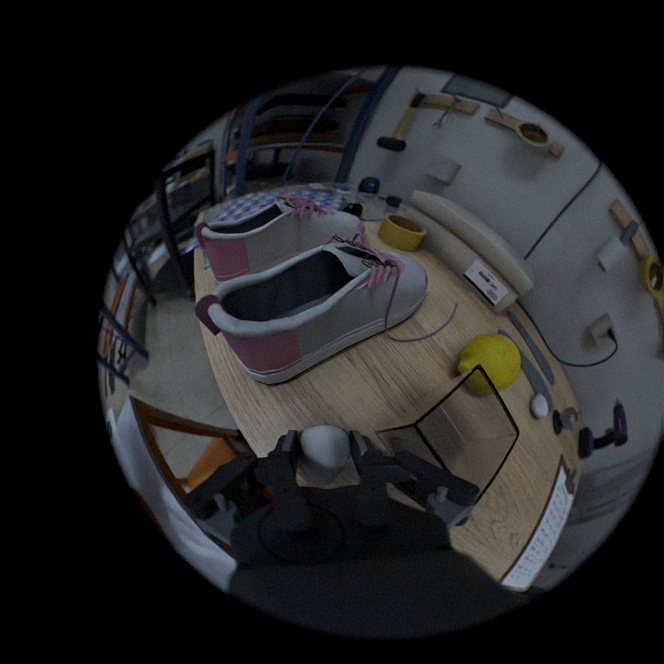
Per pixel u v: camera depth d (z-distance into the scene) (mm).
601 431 307
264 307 131
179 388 557
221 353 134
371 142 382
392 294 157
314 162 595
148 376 421
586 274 241
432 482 75
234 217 225
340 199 370
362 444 116
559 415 268
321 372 167
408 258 207
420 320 243
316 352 149
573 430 303
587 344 318
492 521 138
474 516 139
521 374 282
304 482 116
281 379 137
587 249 202
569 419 229
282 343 105
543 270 347
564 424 241
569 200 160
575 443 285
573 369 386
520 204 282
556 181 150
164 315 616
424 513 53
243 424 118
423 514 52
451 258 332
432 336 237
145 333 468
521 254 374
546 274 346
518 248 370
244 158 191
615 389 244
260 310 130
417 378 200
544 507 162
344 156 462
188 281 630
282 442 106
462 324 274
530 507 159
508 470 182
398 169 432
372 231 325
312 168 635
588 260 216
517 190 258
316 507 51
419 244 326
